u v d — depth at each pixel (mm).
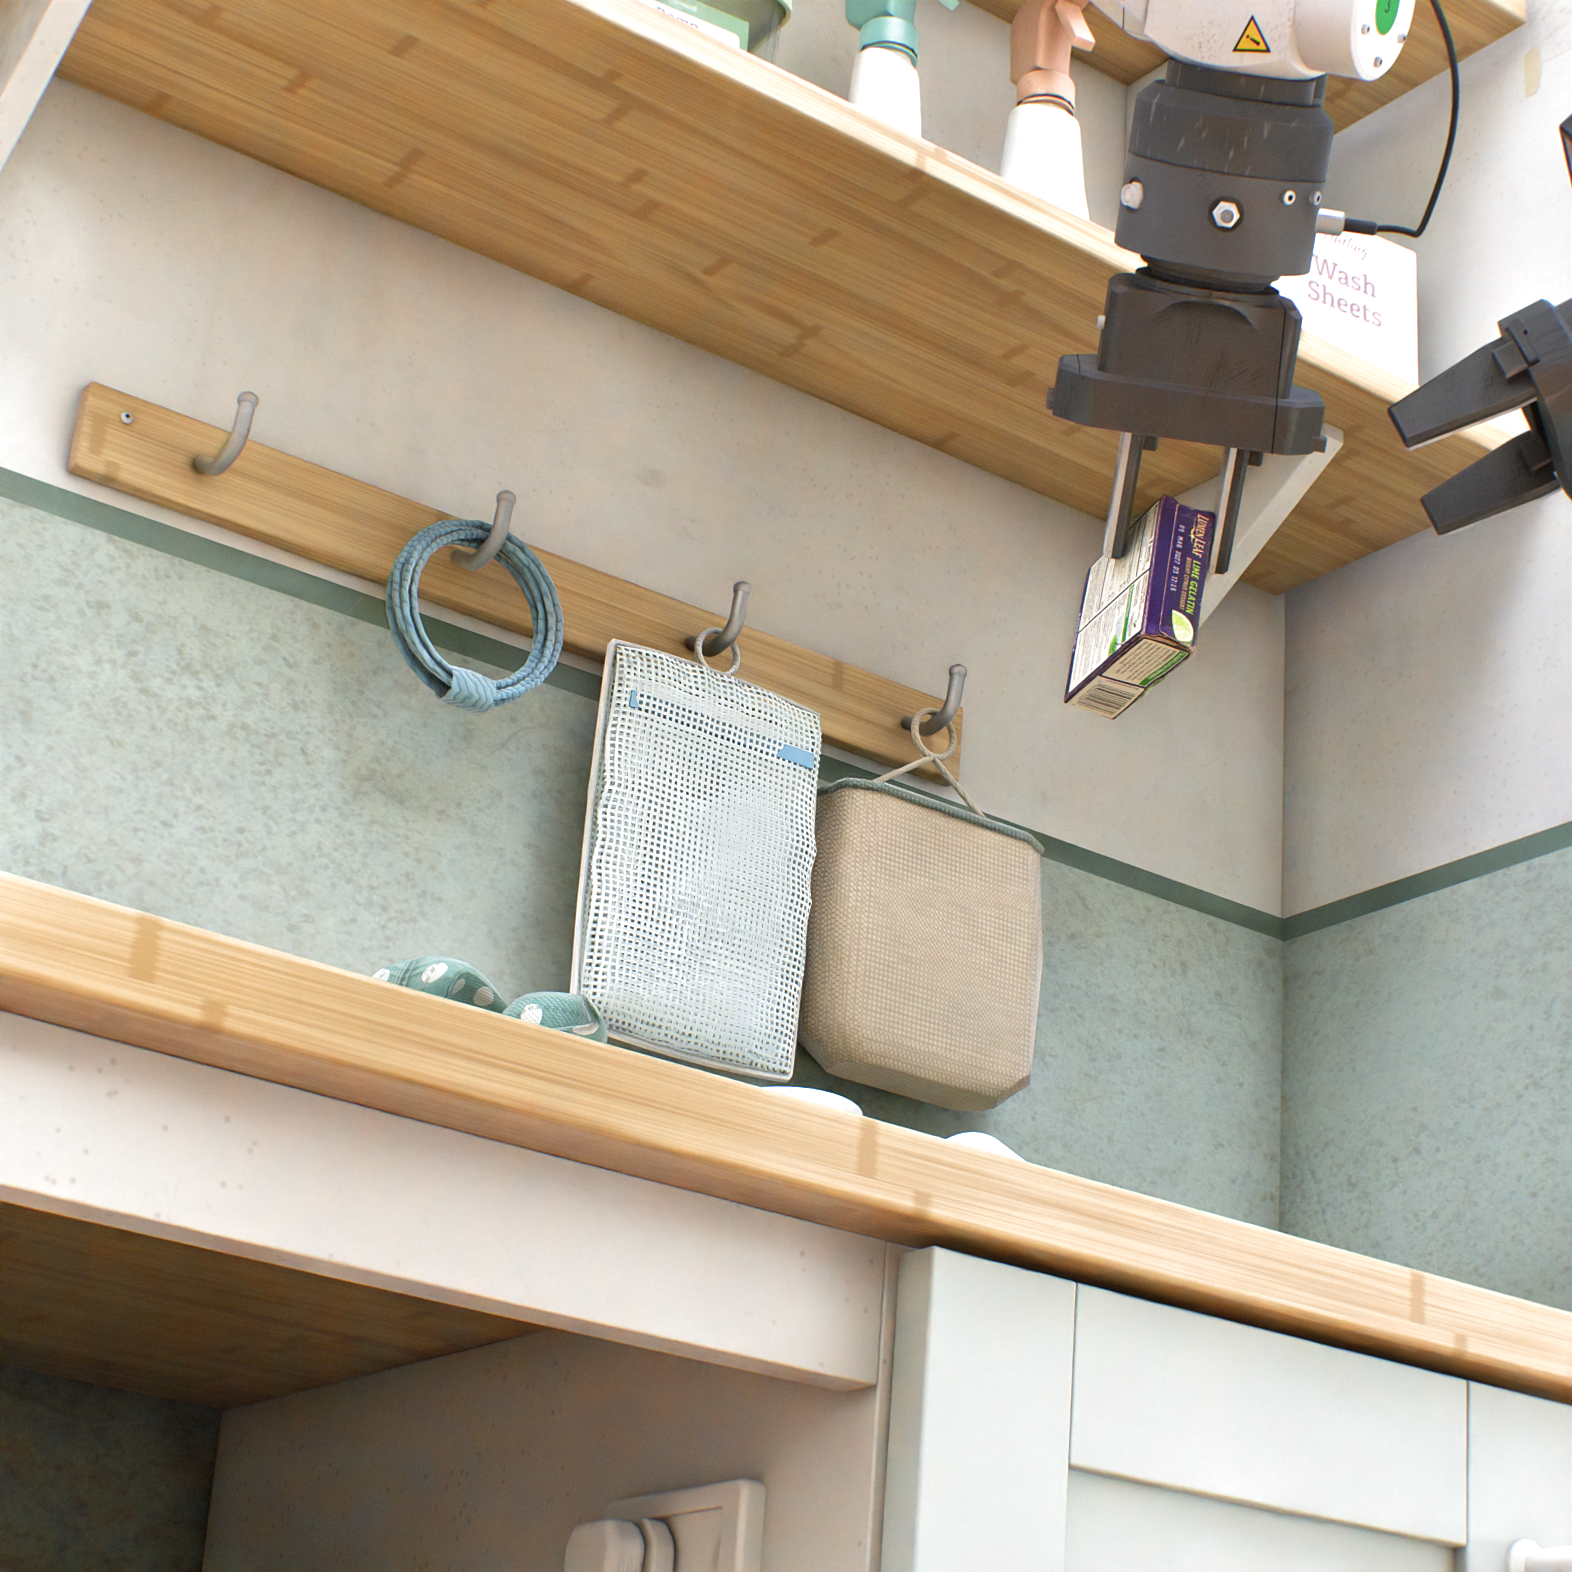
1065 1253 1009
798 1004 1569
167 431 1471
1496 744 1747
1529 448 1445
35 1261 1123
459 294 1612
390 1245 897
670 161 1534
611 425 1648
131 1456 1336
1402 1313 1093
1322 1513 1059
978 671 1758
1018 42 1773
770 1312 970
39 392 1450
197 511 1473
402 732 1519
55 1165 843
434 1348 1208
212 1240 872
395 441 1563
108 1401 1336
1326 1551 1063
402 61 1471
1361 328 1823
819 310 1653
